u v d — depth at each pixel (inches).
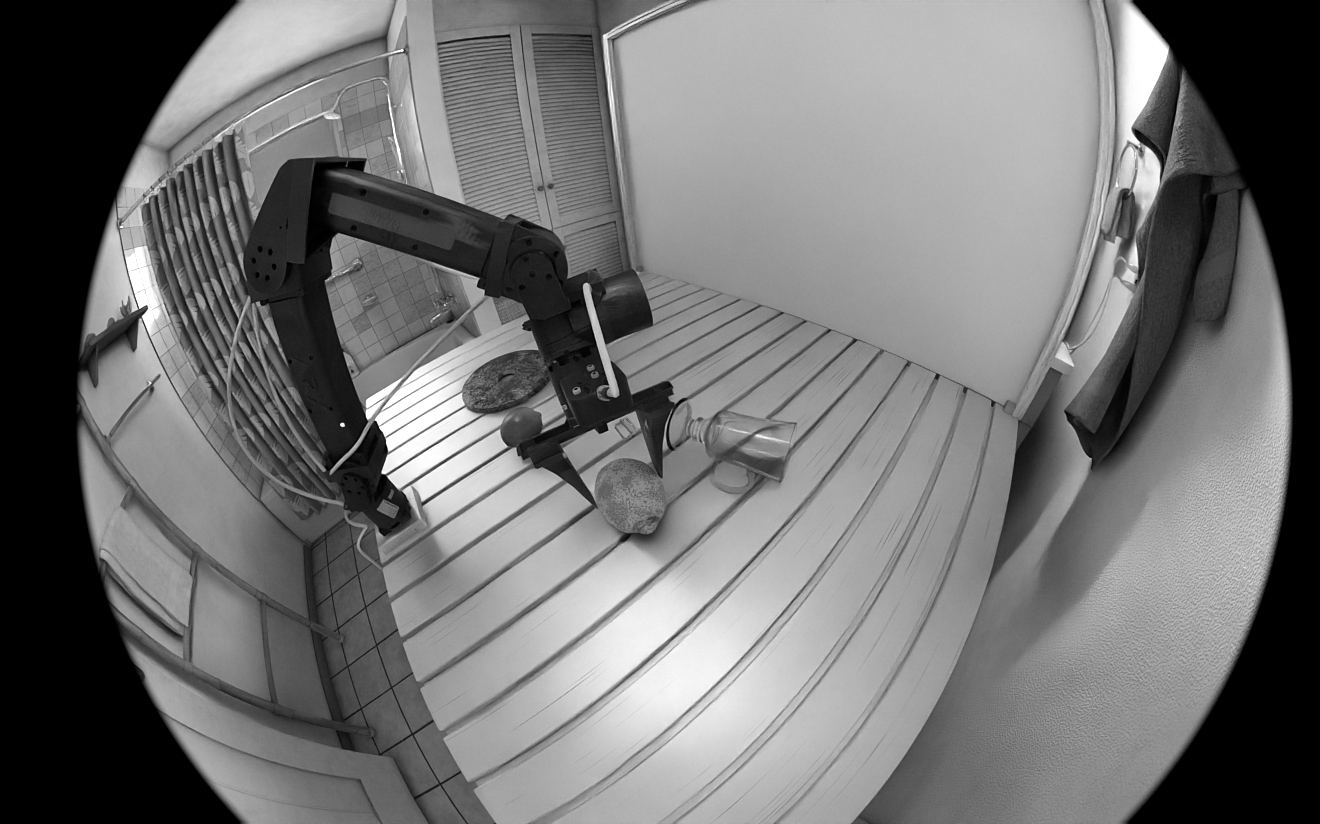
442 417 22.34
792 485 16.21
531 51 43.48
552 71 49.53
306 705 16.87
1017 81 7.55
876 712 8.06
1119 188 11.19
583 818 5.89
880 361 23.73
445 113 40.61
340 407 9.90
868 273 22.65
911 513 14.11
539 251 9.92
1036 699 9.39
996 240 14.49
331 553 43.56
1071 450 21.44
